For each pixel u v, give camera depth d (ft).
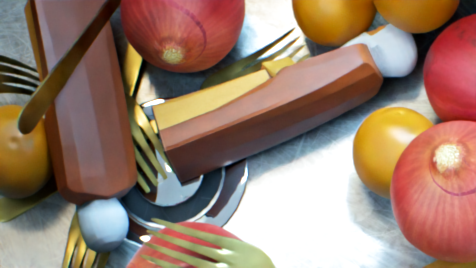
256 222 2.183
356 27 2.166
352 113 2.237
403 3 2.081
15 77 2.159
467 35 2.041
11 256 2.167
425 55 2.267
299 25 2.181
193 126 2.081
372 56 2.159
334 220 2.185
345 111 2.199
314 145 2.221
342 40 2.183
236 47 2.271
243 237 2.176
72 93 2.062
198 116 2.089
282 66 2.119
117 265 2.163
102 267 2.149
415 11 2.088
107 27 2.139
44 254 2.168
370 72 2.128
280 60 2.138
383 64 2.159
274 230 2.180
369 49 2.161
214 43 2.099
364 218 2.186
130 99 2.204
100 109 2.082
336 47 2.271
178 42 2.045
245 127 2.092
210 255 1.922
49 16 2.080
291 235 2.177
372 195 2.197
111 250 2.104
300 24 2.174
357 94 2.159
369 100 2.243
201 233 1.914
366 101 2.243
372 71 2.130
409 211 1.908
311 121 2.168
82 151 2.047
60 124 2.042
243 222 2.183
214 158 2.146
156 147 2.187
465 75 2.020
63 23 2.090
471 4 2.226
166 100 2.238
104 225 2.046
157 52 2.059
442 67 2.053
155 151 2.207
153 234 1.865
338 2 2.125
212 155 2.131
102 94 2.093
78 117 2.056
